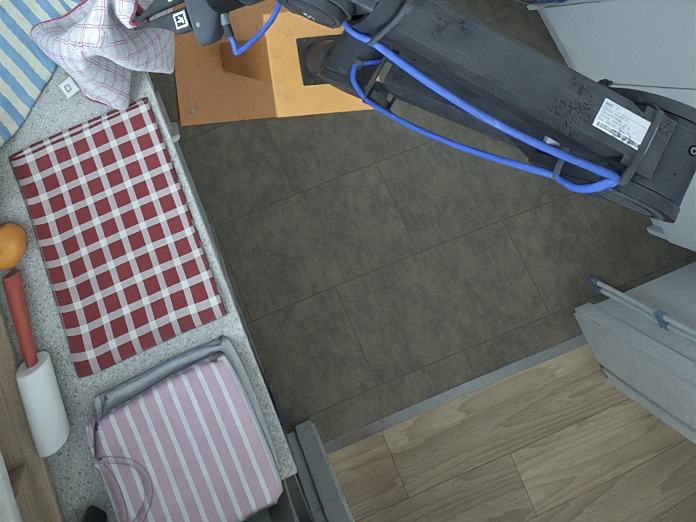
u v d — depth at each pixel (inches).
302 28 30.62
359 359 60.75
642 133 14.09
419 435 59.80
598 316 58.99
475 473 59.31
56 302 28.37
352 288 61.68
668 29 49.42
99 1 23.24
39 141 29.29
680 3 47.43
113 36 23.60
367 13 14.56
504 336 61.05
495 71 14.30
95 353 27.68
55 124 29.62
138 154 29.11
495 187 63.10
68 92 29.33
